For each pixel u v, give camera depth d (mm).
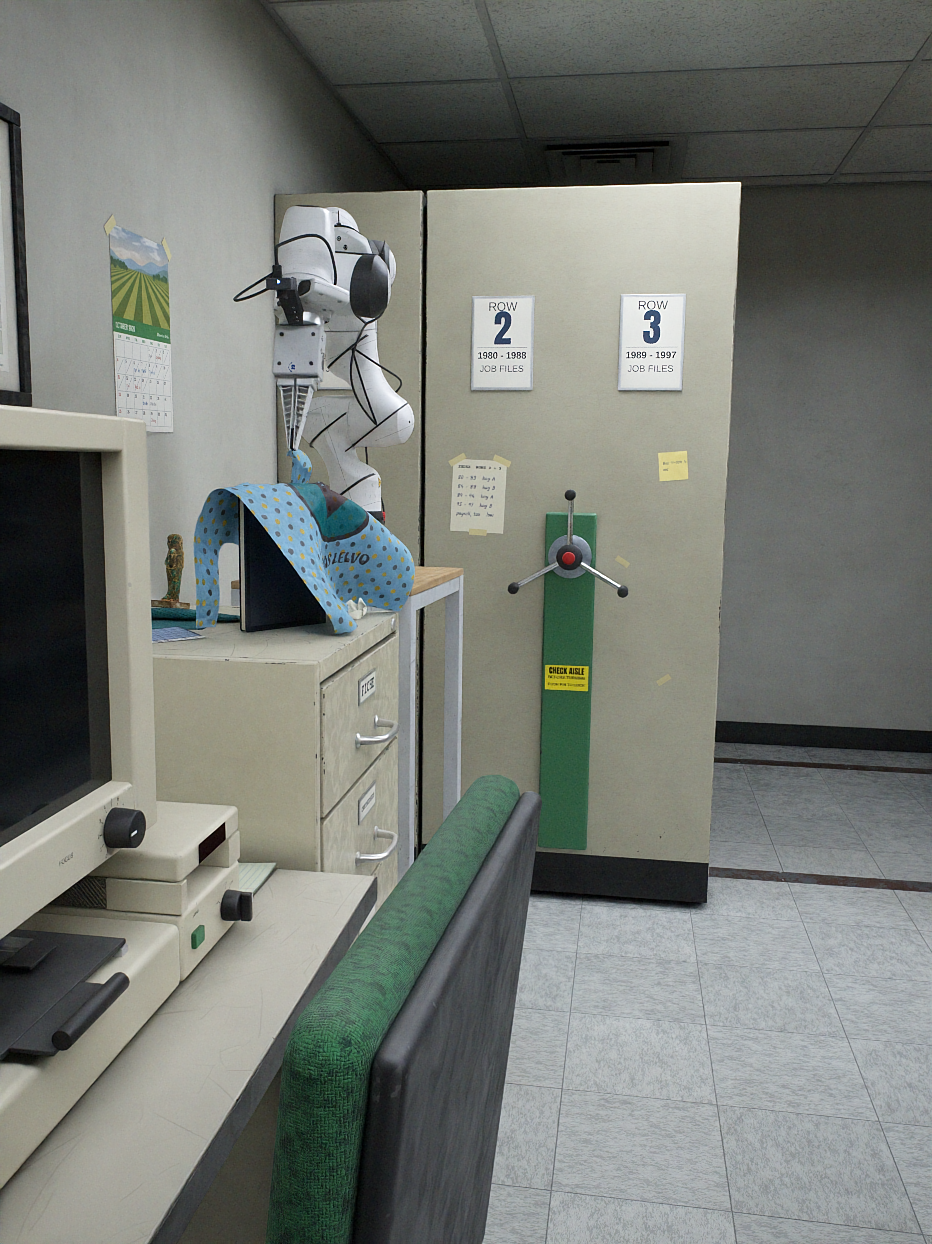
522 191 2812
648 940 2801
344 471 2251
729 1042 2309
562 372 2858
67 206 1864
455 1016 564
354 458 2292
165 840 1034
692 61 3136
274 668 1303
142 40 2123
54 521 834
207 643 1427
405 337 2911
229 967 1060
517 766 3024
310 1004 486
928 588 4617
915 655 4663
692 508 2853
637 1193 1825
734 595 4748
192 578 2456
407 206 2863
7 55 1674
